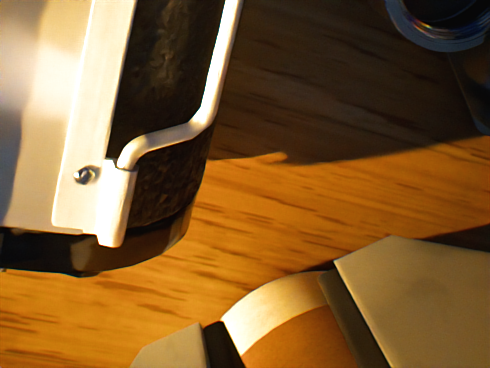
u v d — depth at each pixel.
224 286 0.175
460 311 0.066
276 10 0.158
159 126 0.123
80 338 0.170
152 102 0.121
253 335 0.163
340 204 0.176
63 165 0.117
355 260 0.080
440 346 0.063
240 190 0.168
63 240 0.124
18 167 0.117
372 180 0.176
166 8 0.117
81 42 0.113
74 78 0.115
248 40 0.158
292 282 0.172
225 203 0.169
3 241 0.122
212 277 0.173
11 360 0.168
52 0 0.111
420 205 0.181
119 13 0.112
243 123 0.164
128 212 0.119
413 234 0.183
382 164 0.175
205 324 0.177
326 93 0.166
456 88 0.173
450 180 0.181
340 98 0.167
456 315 0.066
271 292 0.170
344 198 0.175
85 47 0.113
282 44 0.160
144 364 0.080
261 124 0.165
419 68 0.170
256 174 0.168
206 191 0.167
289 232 0.175
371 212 0.178
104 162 0.118
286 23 0.159
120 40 0.113
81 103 0.115
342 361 0.146
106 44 0.113
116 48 0.113
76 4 0.112
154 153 0.125
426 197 0.180
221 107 0.161
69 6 0.112
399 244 0.079
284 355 0.152
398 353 0.064
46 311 0.166
